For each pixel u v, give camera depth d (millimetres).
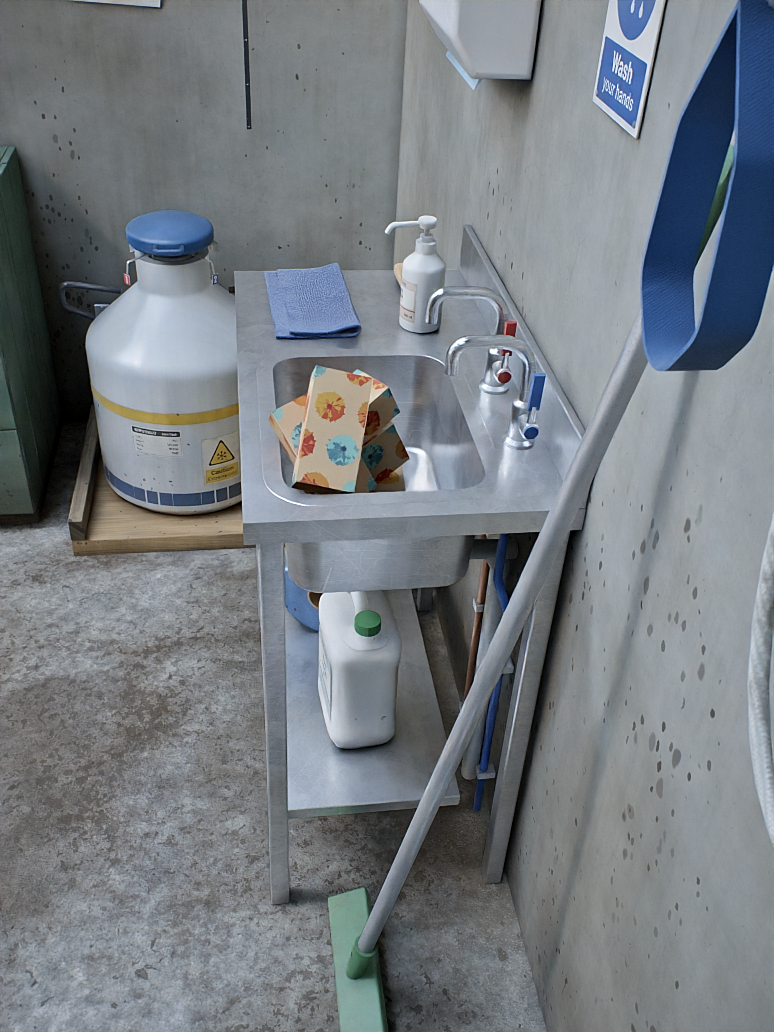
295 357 1603
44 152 2553
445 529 1290
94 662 2217
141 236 2267
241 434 1407
